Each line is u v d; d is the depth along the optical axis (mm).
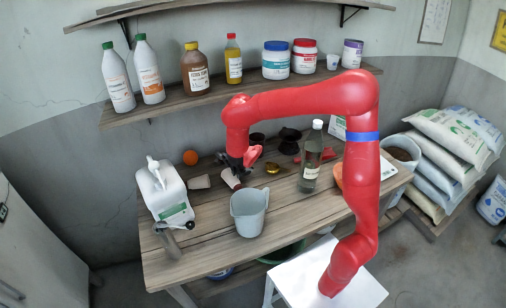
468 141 1122
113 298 1231
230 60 782
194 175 1063
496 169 1439
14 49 531
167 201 729
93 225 1144
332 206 887
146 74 677
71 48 640
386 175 979
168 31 758
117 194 1093
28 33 531
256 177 1038
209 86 790
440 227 1387
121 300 1227
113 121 678
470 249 1287
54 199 945
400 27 1136
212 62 899
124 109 709
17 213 687
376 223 505
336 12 948
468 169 1136
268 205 912
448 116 1359
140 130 950
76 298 892
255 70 975
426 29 1216
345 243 537
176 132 1029
